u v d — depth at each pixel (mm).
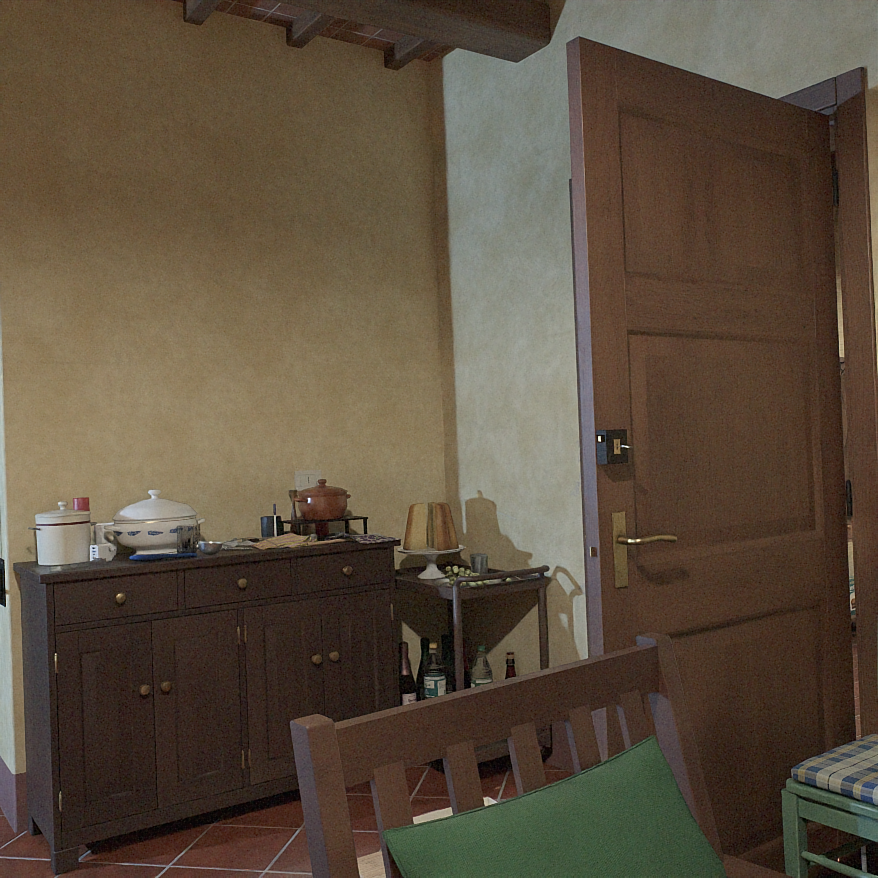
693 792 1408
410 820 1120
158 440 3406
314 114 3806
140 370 3377
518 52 3530
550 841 1152
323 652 3284
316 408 3769
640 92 2071
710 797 2139
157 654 2958
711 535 2178
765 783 2261
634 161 2060
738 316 2253
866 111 2440
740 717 2213
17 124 3171
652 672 1442
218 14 3588
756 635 2261
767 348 2335
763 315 2312
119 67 3370
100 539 3187
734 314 2244
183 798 2990
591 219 1967
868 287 2430
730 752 2187
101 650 2867
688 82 2171
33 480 3164
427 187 4107
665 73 2123
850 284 2472
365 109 3942
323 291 3803
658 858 1205
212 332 3534
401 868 1071
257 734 3137
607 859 1165
